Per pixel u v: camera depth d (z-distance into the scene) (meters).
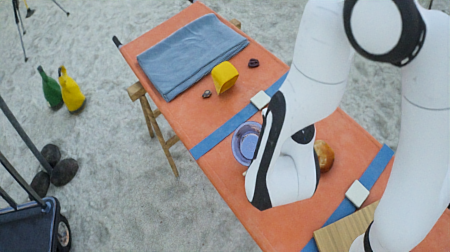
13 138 1.975
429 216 0.392
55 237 1.157
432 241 0.724
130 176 1.649
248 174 0.629
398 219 0.407
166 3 2.809
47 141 1.899
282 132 0.517
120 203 1.550
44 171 1.696
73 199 1.592
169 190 1.569
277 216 0.858
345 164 0.931
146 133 1.827
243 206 0.887
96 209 1.540
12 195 1.648
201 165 0.996
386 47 0.309
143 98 1.347
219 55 1.298
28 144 1.486
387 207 0.431
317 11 0.408
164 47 1.382
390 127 1.631
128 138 1.821
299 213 0.856
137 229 1.450
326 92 0.456
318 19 0.408
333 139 0.994
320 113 0.486
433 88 0.331
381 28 0.298
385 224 0.428
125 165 1.699
